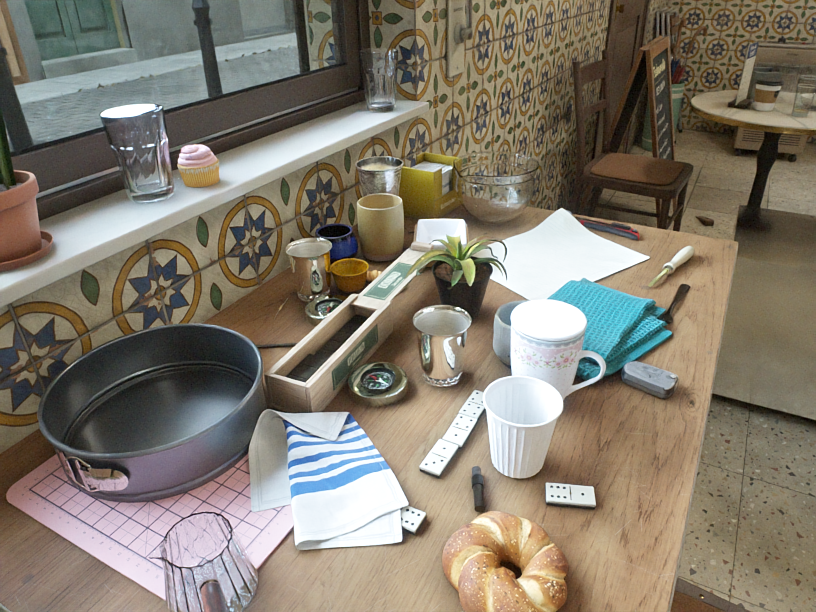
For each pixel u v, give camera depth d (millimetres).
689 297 941
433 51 1434
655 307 911
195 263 926
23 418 732
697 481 1578
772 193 3425
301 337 868
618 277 1003
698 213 3183
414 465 645
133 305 842
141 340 760
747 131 3925
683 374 770
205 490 617
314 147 1087
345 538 563
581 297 905
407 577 528
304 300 955
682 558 1377
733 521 1462
